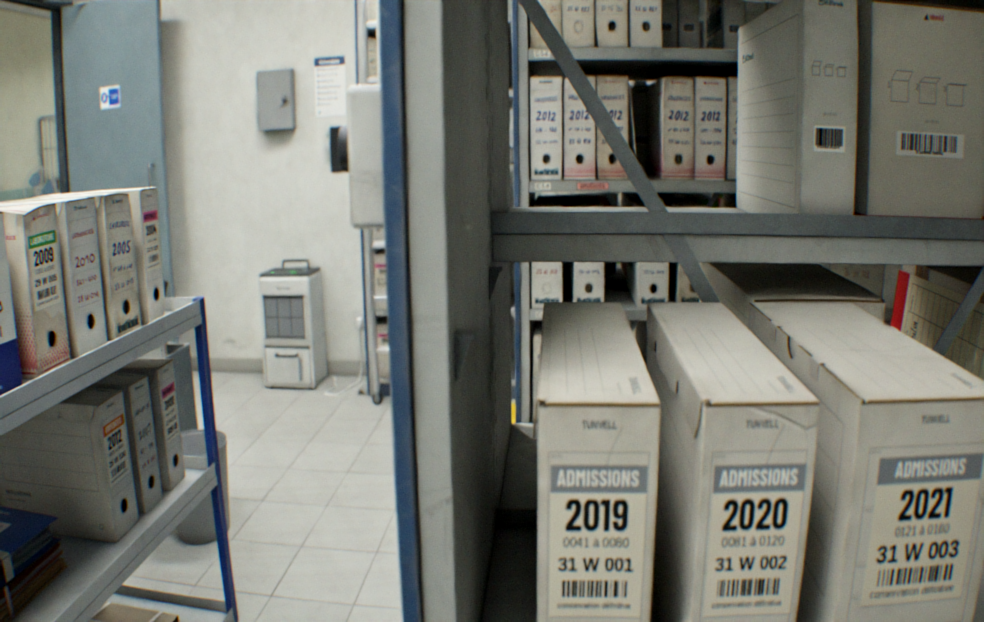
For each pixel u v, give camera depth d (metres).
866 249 0.821
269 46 4.058
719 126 2.007
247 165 4.193
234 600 1.744
